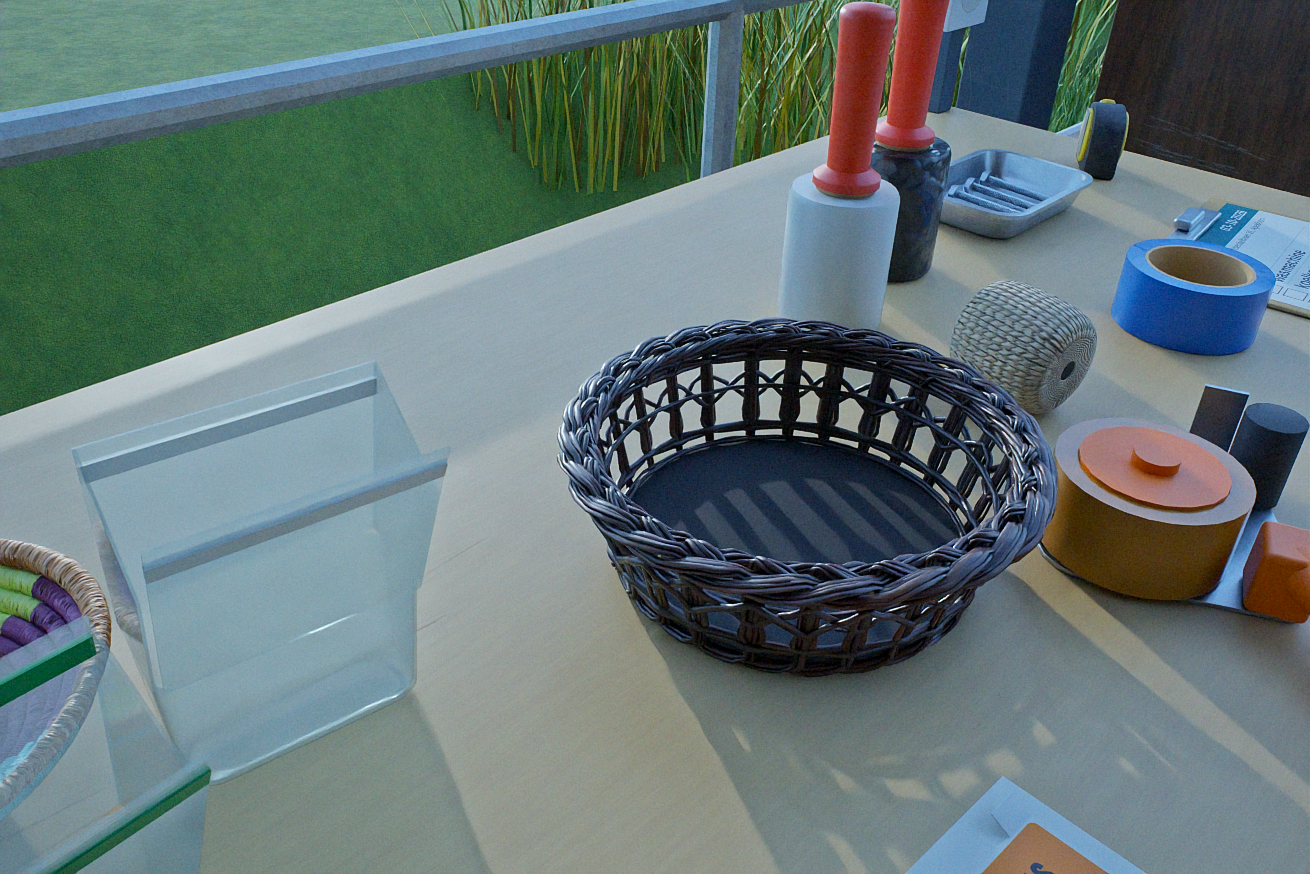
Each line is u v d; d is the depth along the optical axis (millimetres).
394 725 480
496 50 1135
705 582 461
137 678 498
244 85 958
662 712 492
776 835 440
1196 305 786
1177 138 1547
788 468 641
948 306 859
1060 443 596
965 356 715
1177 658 534
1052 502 513
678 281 880
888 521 601
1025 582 578
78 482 623
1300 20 1392
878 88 724
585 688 503
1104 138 1104
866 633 494
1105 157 1111
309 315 807
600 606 550
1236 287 790
